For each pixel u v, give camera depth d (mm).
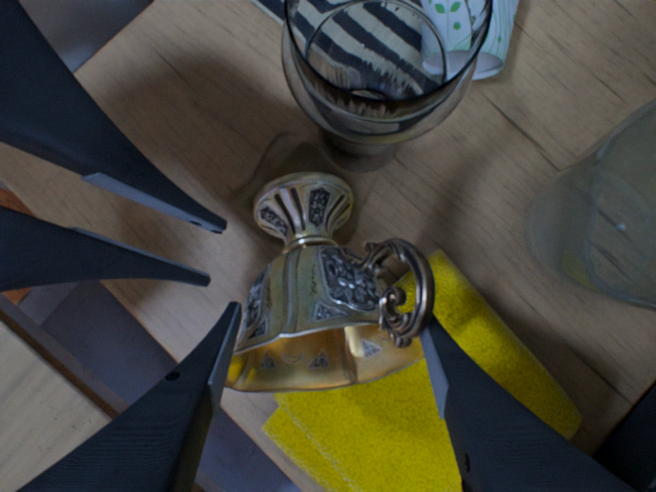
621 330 323
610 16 348
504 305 323
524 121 338
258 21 343
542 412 289
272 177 330
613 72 343
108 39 397
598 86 342
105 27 384
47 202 325
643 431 284
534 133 337
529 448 112
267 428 296
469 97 339
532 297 324
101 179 136
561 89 341
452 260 326
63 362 362
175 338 317
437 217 329
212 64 339
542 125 338
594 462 108
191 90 336
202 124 333
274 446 310
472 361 144
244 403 313
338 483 292
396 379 294
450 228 329
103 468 106
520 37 345
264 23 343
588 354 321
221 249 324
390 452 289
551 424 290
